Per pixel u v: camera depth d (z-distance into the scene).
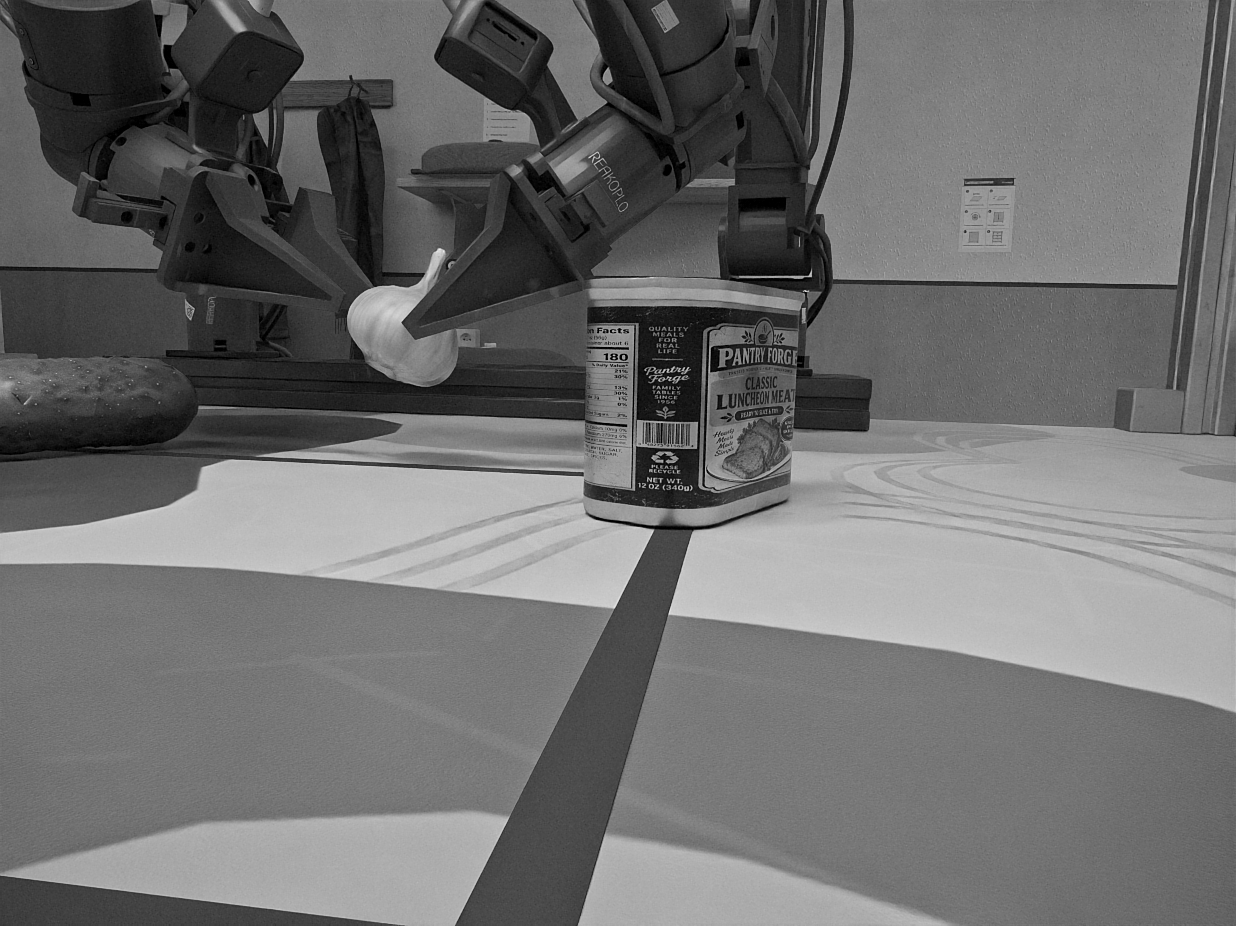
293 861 0.105
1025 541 0.297
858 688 0.164
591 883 0.103
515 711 0.150
